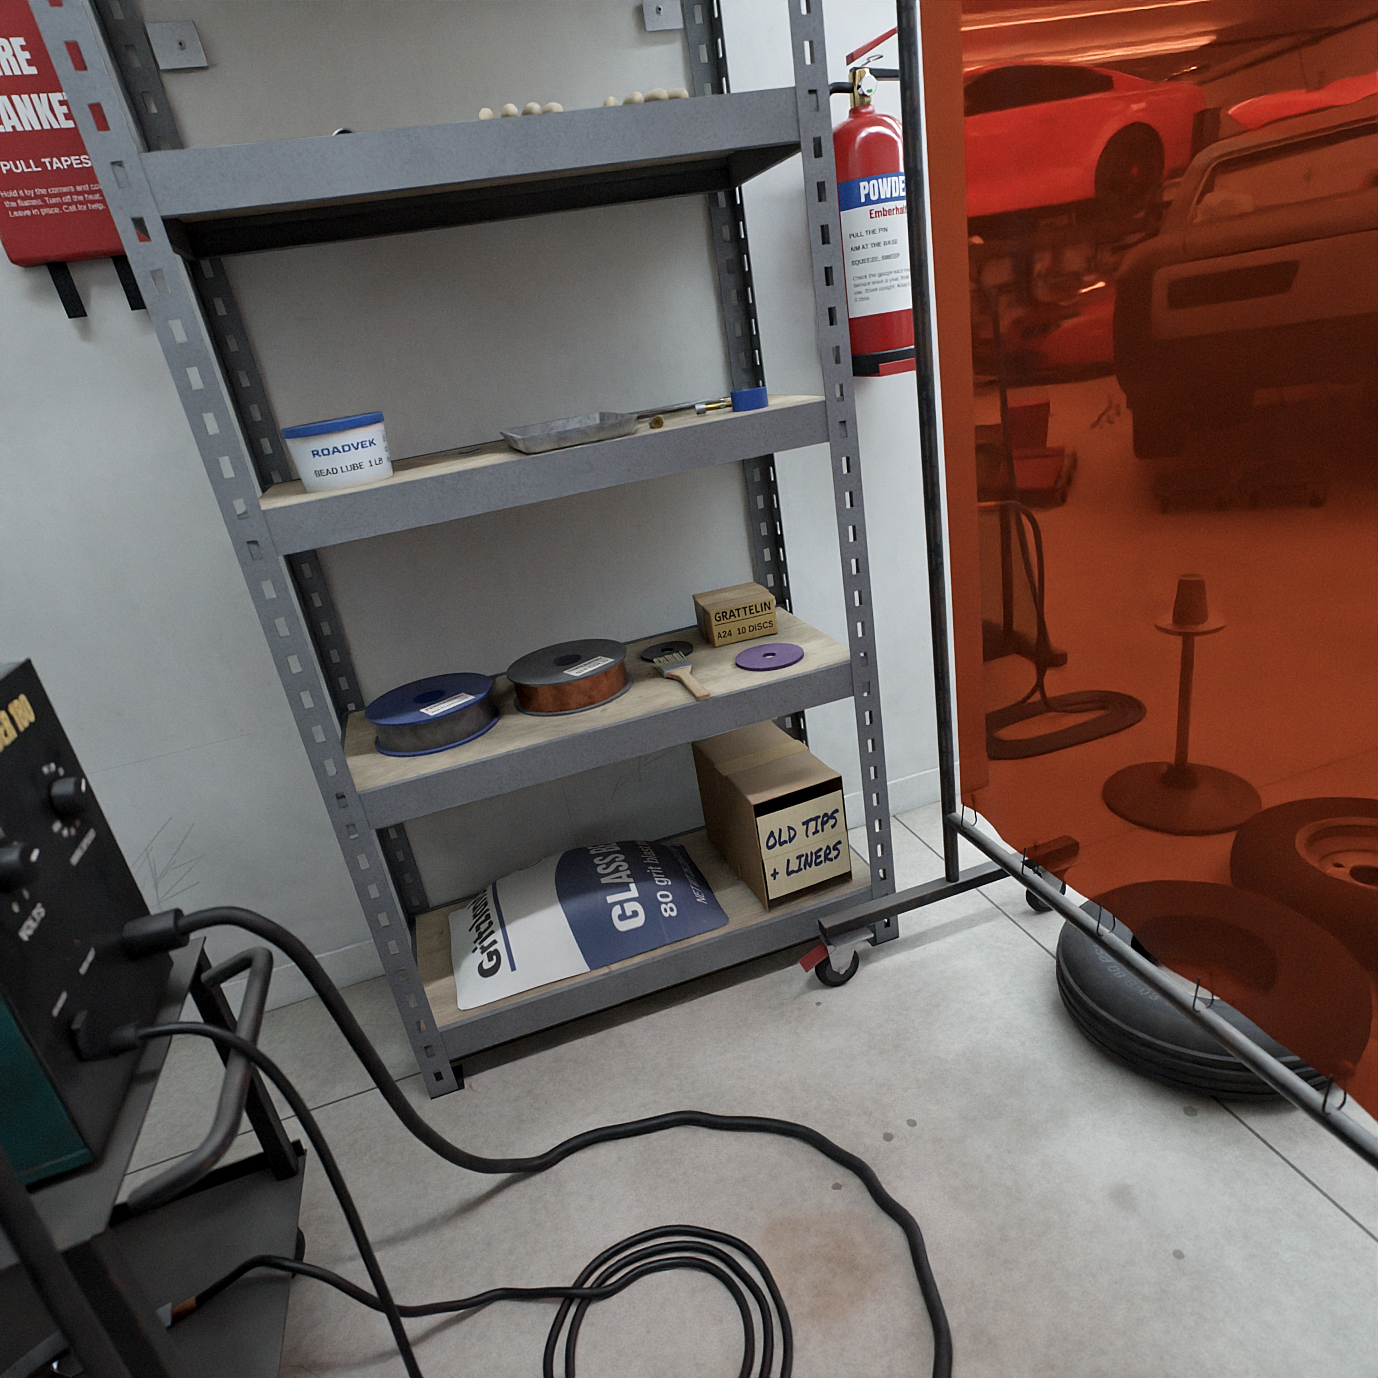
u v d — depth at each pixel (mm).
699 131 1113
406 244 1395
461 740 1376
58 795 809
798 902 1596
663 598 1713
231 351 1372
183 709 1520
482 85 1356
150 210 976
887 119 1400
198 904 1637
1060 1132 1228
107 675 1468
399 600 1568
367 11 1288
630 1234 1188
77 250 1246
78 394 1333
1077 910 1226
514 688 1565
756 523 1705
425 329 1441
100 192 1234
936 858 1860
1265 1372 943
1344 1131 879
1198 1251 1059
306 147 1000
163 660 1486
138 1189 740
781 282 1584
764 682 1409
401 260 1400
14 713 786
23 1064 693
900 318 1495
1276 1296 1006
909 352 1518
